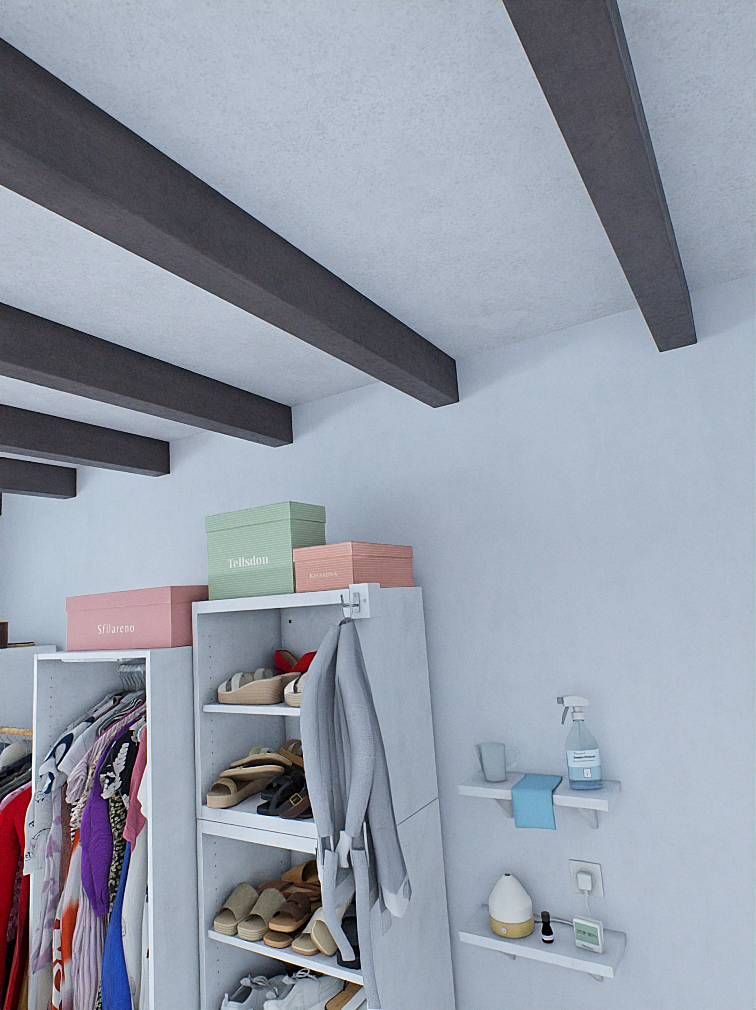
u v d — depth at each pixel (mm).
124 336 1710
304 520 1871
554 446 1841
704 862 1537
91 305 1530
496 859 1810
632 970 1597
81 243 1278
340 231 1299
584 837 1689
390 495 2127
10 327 1494
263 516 1867
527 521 1862
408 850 1693
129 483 2890
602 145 890
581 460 1794
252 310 1306
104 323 1627
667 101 1009
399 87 945
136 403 1819
